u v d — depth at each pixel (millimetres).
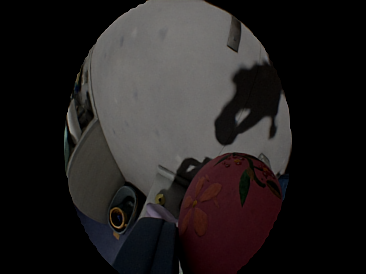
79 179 253
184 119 228
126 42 134
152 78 189
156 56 154
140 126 300
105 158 548
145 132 308
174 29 109
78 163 251
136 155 436
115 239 574
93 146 397
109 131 422
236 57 103
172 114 231
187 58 142
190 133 246
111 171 651
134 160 483
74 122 194
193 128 234
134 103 250
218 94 163
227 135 207
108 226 630
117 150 519
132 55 159
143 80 197
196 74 156
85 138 309
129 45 140
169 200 356
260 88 107
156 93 210
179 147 292
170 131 267
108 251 384
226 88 149
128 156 489
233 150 224
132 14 67
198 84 167
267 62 54
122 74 198
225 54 110
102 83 234
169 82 184
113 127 377
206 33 99
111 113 320
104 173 553
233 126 187
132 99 243
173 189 389
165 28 110
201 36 106
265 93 103
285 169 127
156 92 208
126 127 334
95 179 440
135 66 177
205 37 105
